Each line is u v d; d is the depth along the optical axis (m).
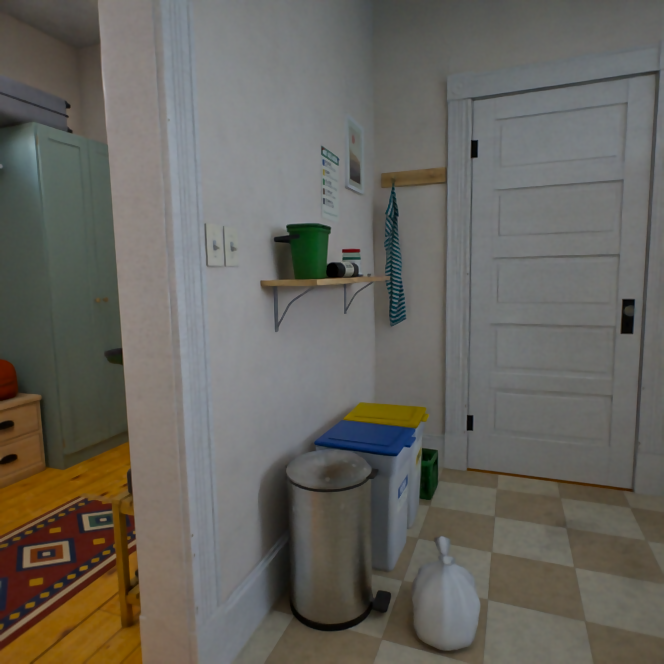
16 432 2.660
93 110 3.410
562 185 2.389
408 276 2.715
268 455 1.615
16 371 2.878
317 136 1.941
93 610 1.627
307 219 1.869
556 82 2.317
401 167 2.659
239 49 1.387
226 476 1.379
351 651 1.429
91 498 2.451
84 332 2.924
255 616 1.524
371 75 2.626
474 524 2.131
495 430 2.648
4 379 2.678
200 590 1.248
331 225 2.113
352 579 1.509
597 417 2.448
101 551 1.970
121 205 1.149
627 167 2.269
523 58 2.376
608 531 2.053
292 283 1.490
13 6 2.863
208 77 1.252
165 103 1.076
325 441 1.823
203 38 1.229
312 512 1.475
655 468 2.348
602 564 1.825
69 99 3.358
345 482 1.467
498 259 2.539
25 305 2.783
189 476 1.184
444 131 2.553
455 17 2.469
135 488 1.246
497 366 2.600
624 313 2.341
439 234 2.625
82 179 2.875
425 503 2.333
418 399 2.777
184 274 1.155
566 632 1.487
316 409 2.003
